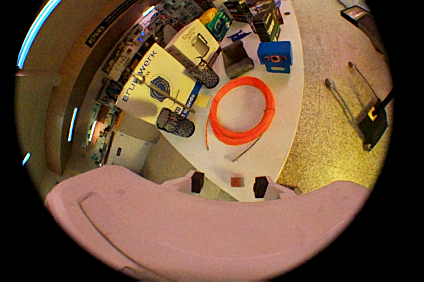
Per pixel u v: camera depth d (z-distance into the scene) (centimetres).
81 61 125.3
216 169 29.1
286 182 54.8
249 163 24.3
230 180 24.7
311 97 70.0
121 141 152.0
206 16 53.6
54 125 79.5
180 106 46.8
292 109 23.1
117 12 147.0
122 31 246.4
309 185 39.6
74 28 70.3
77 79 130.5
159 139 196.6
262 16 25.8
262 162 22.3
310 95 71.4
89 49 132.6
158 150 182.2
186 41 44.0
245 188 21.1
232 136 30.6
